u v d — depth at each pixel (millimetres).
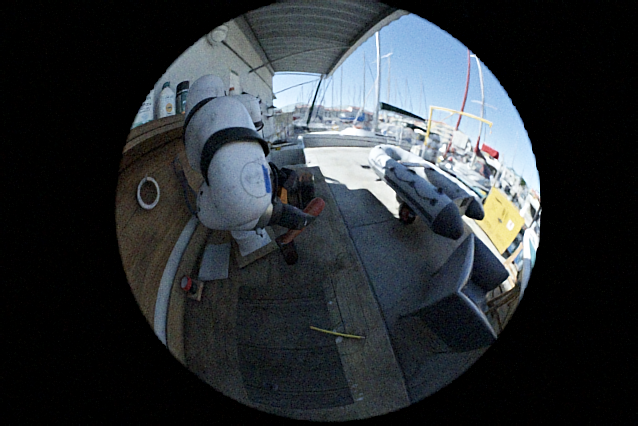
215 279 306
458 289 341
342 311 282
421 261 1227
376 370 128
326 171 3208
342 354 181
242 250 402
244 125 103
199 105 74
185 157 299
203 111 67
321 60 1166
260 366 123
